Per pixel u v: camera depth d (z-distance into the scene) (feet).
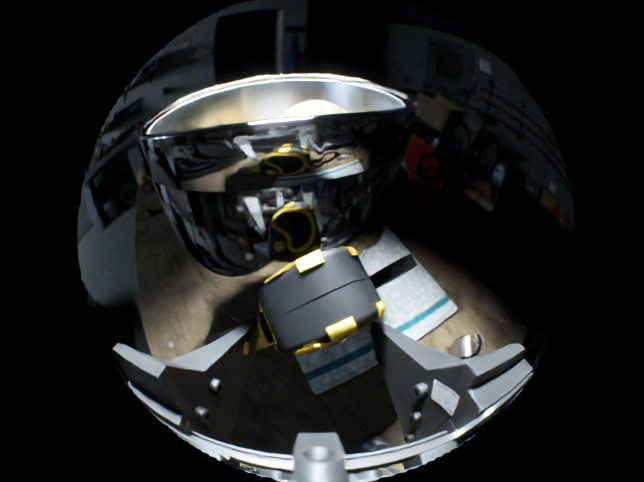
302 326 0.278
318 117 0.301
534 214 6.662
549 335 2.792
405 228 1.623
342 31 12.915
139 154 4.883
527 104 5.821
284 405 0.784
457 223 4.527
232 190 0.354
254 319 0.366
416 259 1.415
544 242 5.430
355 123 0.330
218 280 0.605
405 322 1.089
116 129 4.357
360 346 0.999
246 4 3.940
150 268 1.235
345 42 13.530
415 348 0.257
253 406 0.761
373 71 12.103
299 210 0.419
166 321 0.996
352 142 0.354
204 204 0.385
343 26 12.476
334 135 0.329
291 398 0.812
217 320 1.056
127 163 5.705
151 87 4.558
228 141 0.291
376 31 10.259
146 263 1.260
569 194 5.196
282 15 5.551
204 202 0.381
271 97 0.921
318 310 0.274
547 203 6.988
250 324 0.342
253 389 0.824
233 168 0.325
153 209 1.636
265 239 0.453
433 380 0.187
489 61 6.234
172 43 3.463
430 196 3.437
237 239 0.448
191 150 0.296
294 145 0.319
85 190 3.314
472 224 4.196
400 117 0.389
